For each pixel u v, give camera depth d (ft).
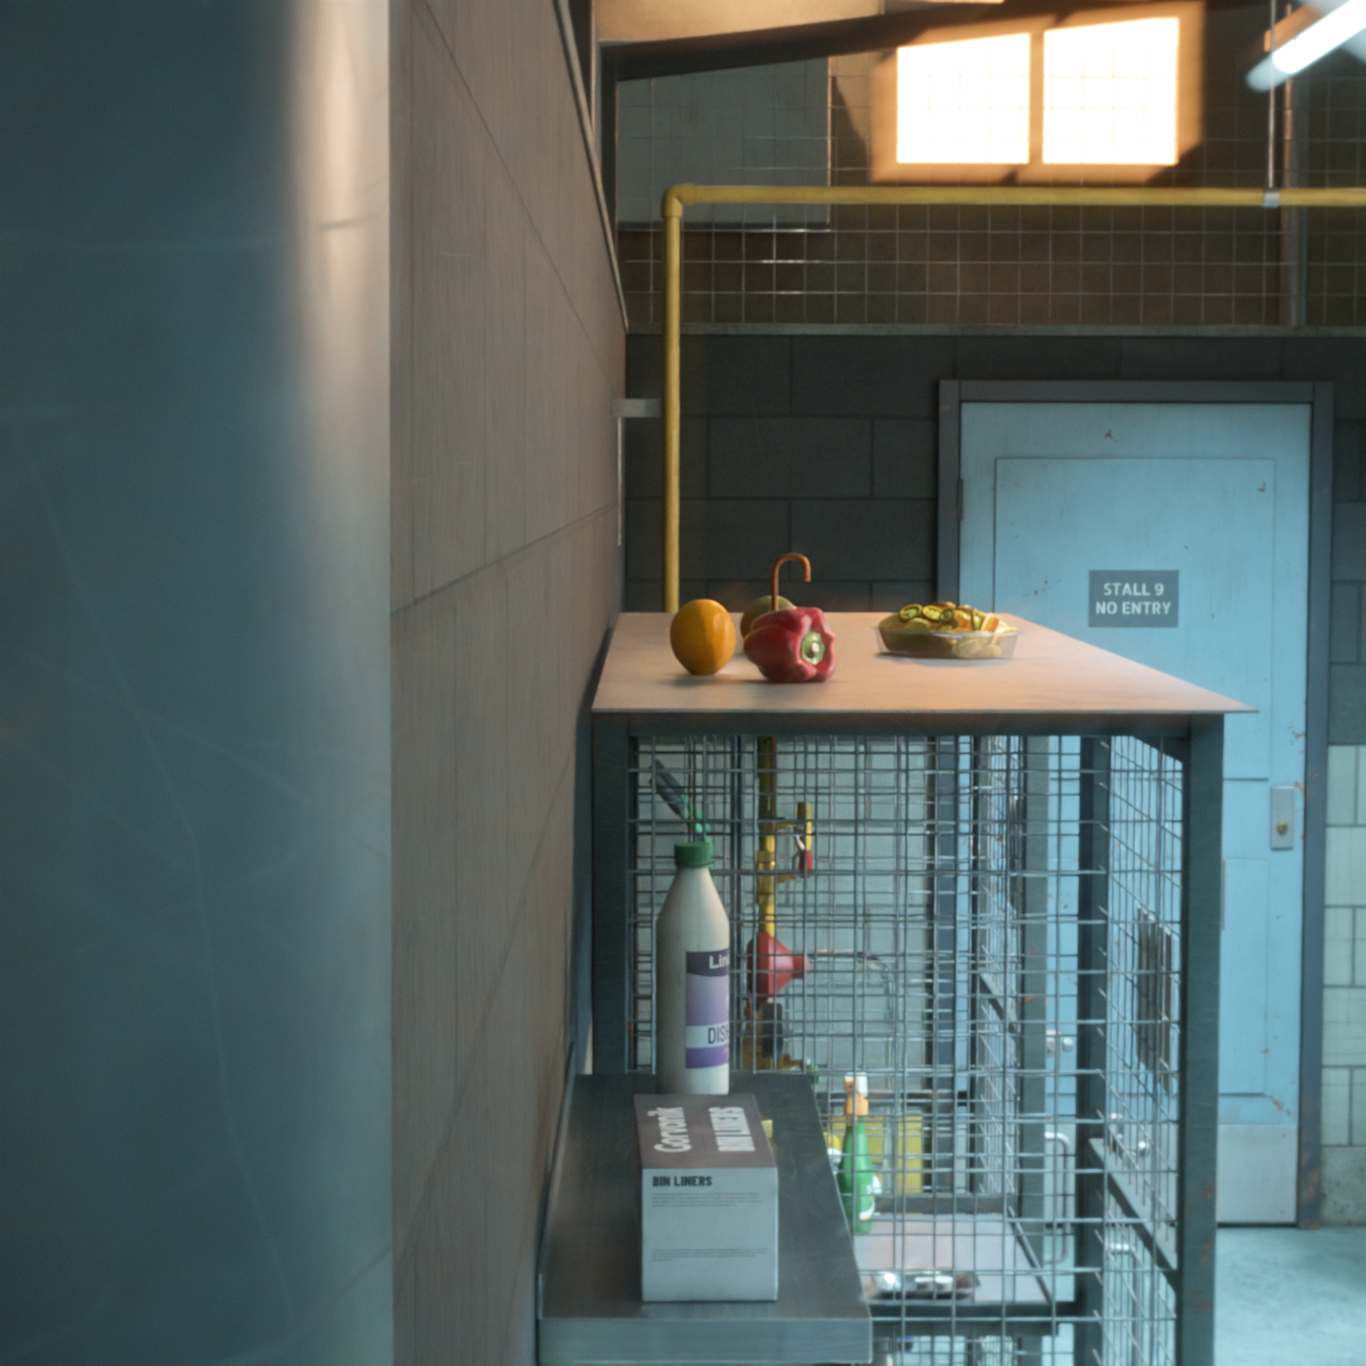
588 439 11.054
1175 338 23.695
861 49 23.111
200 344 0.325
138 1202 0.324
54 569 0.311
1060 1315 12.087
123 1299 0.323
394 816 2.910
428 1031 3.352
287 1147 0.343
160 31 0.319
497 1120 4.818
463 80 3.913
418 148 3.181
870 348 23.676
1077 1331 12.076
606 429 14.950
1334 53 27.617
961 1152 24.036
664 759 23.882
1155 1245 9.694
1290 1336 21.075
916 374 23.694
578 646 9.719
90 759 0.316
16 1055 0.310
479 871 4.311
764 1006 12.373
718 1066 8.554
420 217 3.210
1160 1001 10.696
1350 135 27.670
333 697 0.356
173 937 0.326
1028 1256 13.153
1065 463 23.659
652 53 23.097
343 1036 0.361
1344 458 23.773
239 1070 0.335
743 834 11.981
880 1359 14.473
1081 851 11.951
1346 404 23.744
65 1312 0.316
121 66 0.315
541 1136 6.676
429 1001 3.366
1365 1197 24.182
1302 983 23.978
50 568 0.310
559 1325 6.338
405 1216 3.050
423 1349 3.291
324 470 0.351
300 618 0.344
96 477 0.315
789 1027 24.039
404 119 3.005
